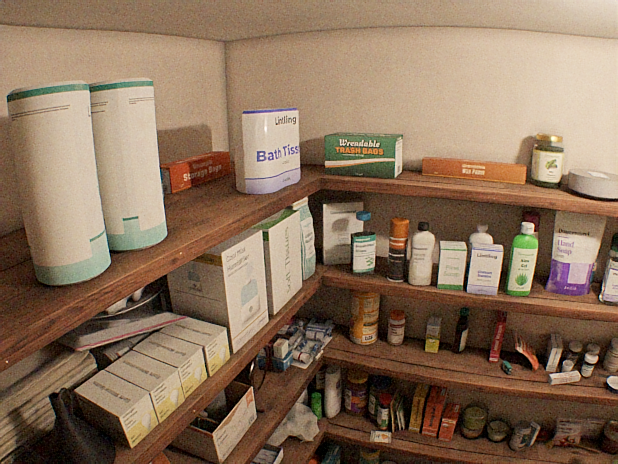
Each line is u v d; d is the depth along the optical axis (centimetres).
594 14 70.2
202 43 130.5
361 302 138.5
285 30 123.8
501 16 87.9
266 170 98.9
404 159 129.5
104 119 56.2
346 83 129.3
